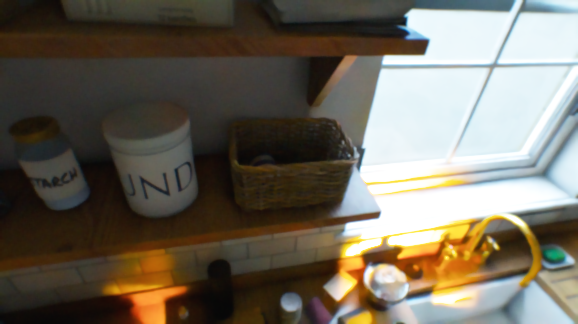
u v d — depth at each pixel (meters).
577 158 1.247
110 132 0.482
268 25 0.440
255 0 0.571
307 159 0.742
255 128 0.676
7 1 0.365
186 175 0.562
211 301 1.030
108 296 0.946
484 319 1.316
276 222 0.588
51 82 0.573
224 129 0.715
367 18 0.434
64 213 0.565
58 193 0.541
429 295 1.153
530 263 1.253
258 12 0.498
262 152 0.673
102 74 0.585
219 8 0.401
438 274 1.179
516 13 0.908
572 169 1.268
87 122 0.632
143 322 0.961
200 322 0.974
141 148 0.478
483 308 1.314
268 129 0.678
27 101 0.583
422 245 1.195
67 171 0.535
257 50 0.403
